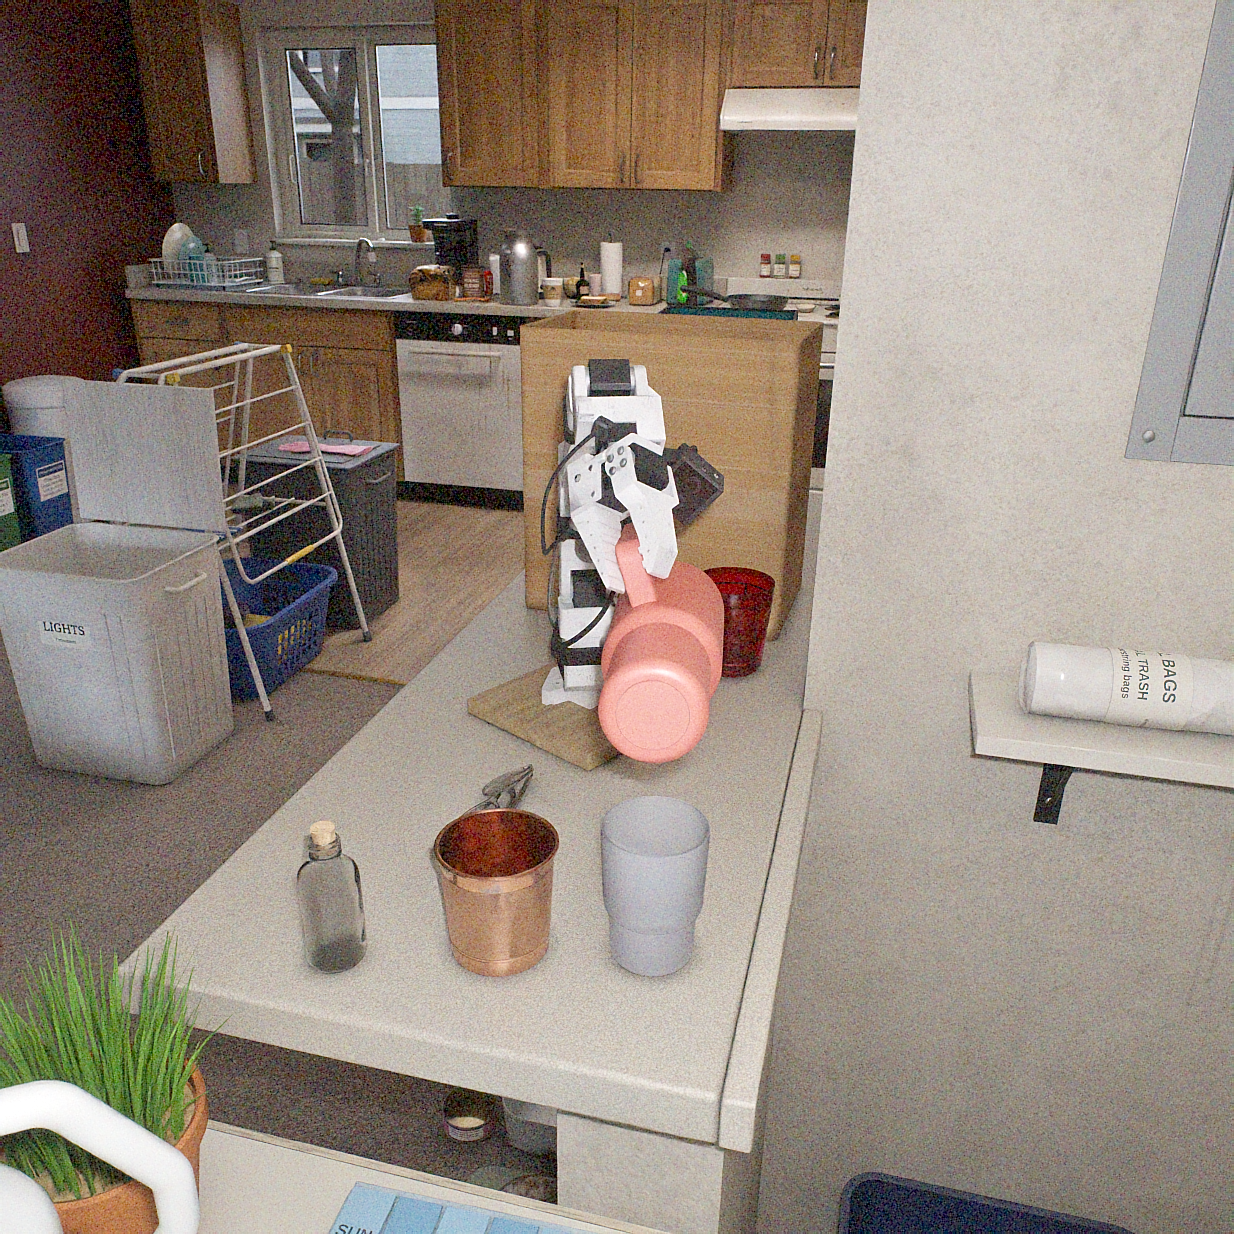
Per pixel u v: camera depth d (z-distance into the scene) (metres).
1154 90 0.783
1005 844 1.040
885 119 0.834
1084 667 0.864
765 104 4.095
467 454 4.732
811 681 1.028
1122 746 0.853
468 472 4.763
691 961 0.697
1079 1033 1.098
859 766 1.049
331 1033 0.652
